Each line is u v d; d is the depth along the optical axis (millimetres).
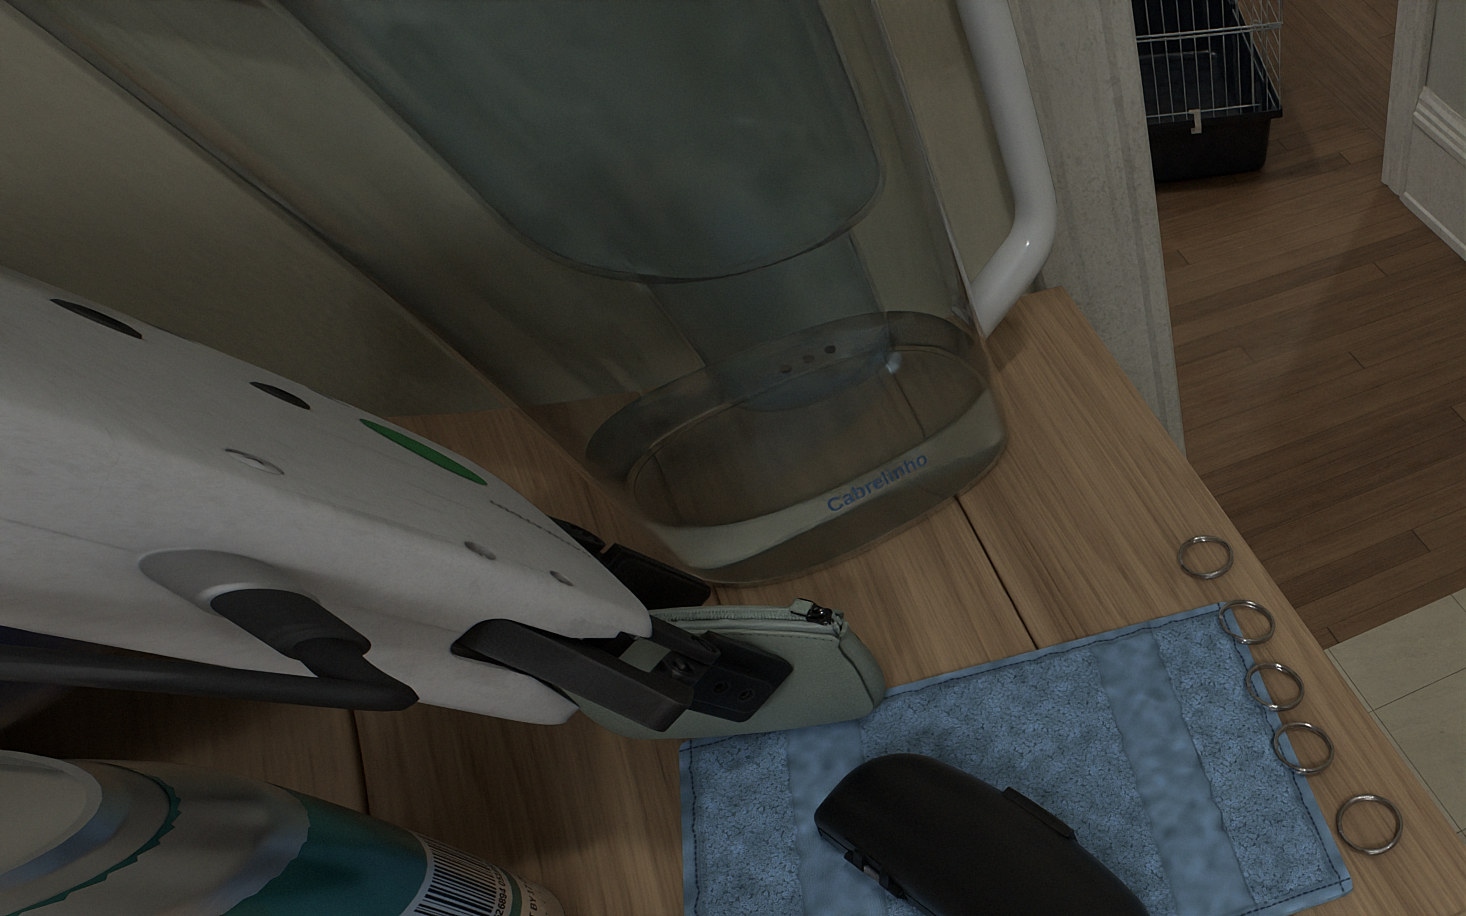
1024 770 426
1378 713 1354
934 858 366
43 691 378
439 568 263
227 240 556
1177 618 476
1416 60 1873
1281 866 401
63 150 535
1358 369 1776
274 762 431
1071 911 353
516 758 432
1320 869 401
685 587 394
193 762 431
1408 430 1685
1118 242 699
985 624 477
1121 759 430
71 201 544
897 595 487
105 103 527
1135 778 425
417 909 326
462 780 426
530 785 425
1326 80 2348
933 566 498
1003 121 470
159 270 560
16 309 253
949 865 364
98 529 235
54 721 440
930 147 614
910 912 389
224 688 220
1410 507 1582
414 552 259
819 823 391
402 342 591
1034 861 362
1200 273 1932
